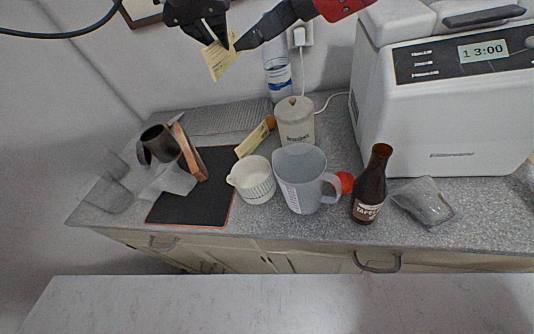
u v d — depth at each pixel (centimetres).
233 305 38.7
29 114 65.8
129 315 42.0
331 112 68.8
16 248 61.7
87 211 65.5
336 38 64.7
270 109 78.9
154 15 65.3
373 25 36.2
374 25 35.8
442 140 36.3
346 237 41.5
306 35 61.6
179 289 43.0
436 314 31.4
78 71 80.1
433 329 30.4
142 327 40.0
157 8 64.5
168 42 73.2
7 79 61.4
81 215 65.0
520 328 28.5
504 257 39.1
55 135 72.2
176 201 58.8
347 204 46.1
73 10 69.3
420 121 34.3
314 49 68.1
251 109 82.2
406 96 31.8
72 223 63.6
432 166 41.0
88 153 82.4
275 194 52.5
